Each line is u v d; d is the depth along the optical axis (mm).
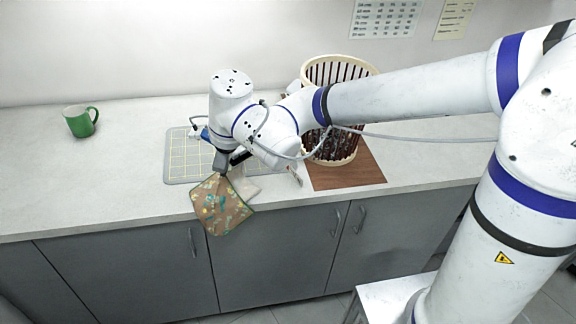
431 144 1301
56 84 1335
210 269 1313
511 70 468
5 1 1112
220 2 1240
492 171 430
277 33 1361
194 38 1313
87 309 1349
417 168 1203
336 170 1178
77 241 1053
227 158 932
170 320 1554
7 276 1108
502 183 412
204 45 1339
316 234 1282
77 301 1294
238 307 1592
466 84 528
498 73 480
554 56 359
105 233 1052
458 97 544
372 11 1370
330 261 1450
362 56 1507
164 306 1450
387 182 1147
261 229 1193
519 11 1497
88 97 1398
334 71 1533
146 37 1277
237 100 762
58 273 1153
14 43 1204
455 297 552
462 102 545
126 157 1184
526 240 416
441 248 1946
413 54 1549
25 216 992
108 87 1384
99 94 1398
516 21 1530
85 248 1084
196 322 1664
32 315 1303
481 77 510
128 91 1413
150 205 1039
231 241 1209
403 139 621
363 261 1507
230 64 1415
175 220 1040
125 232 1066
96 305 1340
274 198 1078
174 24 1263
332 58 1146
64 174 1115
